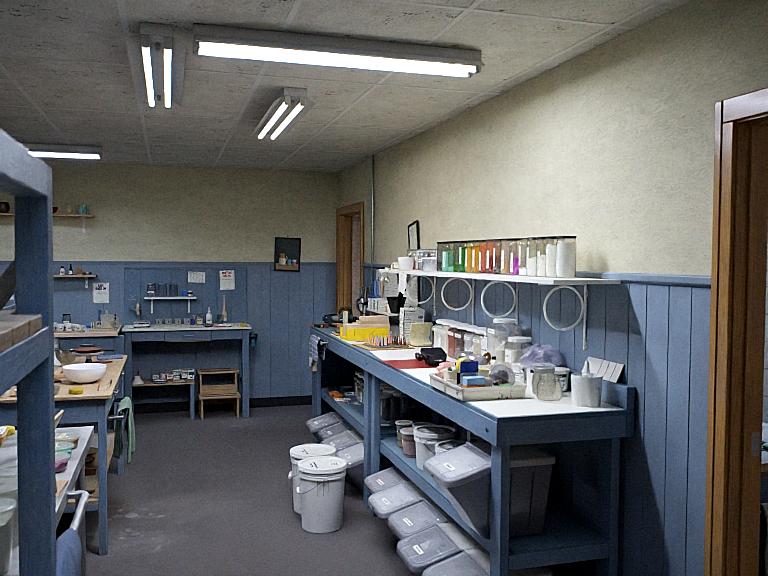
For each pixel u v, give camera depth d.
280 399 7.731
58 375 4.294
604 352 3.063
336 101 4.255
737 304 2.363
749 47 2.302
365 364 4.471
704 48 2.495
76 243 7.105
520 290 3.790
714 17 2.449
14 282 0.919
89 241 7.138
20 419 0.891
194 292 7.426
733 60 2.367
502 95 4.001
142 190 7.260
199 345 7.478
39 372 0.895
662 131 2.709
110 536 4.115
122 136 5.557
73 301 7.118
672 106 2.654
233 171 7.507
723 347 2.383
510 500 2.878
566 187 3.363
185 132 5.357
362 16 2.750
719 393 2.401
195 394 7.486
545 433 2.745
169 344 7.393
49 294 0.899
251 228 7.582
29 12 2.731
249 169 7.553
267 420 7.057
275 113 4.380
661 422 2.710
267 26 2.878
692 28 2.551
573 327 3.172
